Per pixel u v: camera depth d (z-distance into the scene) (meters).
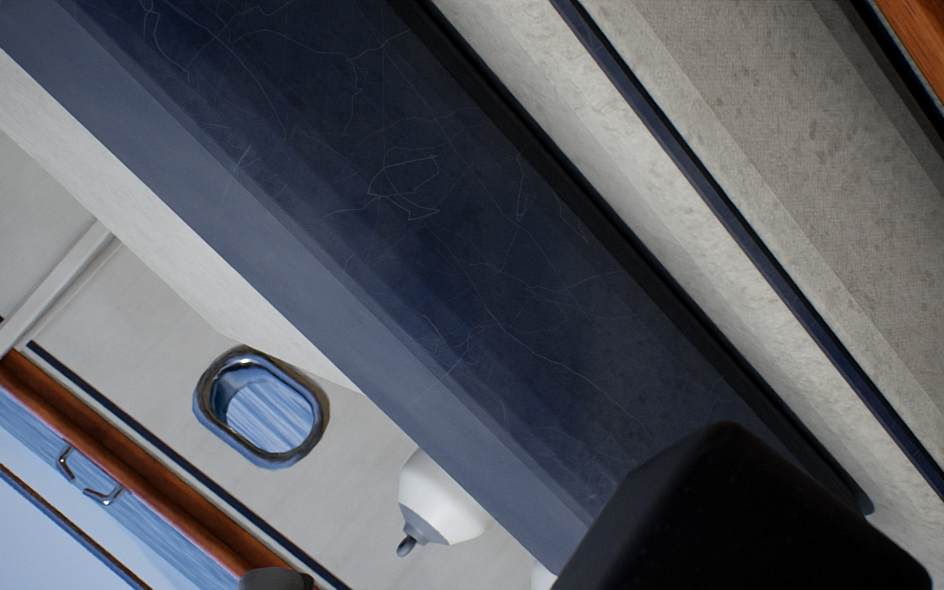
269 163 0.566
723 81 0.582
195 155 0.595
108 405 3.375
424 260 0.590
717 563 0.127
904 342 0.649
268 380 3.433
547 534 0.746
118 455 3.317
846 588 0.129
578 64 0.565
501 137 0.602
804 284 0.620
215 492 3.238
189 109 0.559
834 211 0.619
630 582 0.125
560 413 0.625
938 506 0.689
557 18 0.553
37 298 3.479
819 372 0.647
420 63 0.582
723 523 0.128
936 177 0.645
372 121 0.575
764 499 0.130
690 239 0.614
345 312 0.644
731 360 0.677
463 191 0.594
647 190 0.603
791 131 0.602
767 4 0.587
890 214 0.634
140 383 3.387
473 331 0.604
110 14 0.539
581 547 0.144
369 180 0.576
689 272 0.639
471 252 0.598
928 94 0.651
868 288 0.634
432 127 0.586
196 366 3.381
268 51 0.554
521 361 0.614
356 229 0.580
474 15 0.577
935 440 0.668
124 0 0.535
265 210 0.591
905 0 0.550
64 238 3.563
